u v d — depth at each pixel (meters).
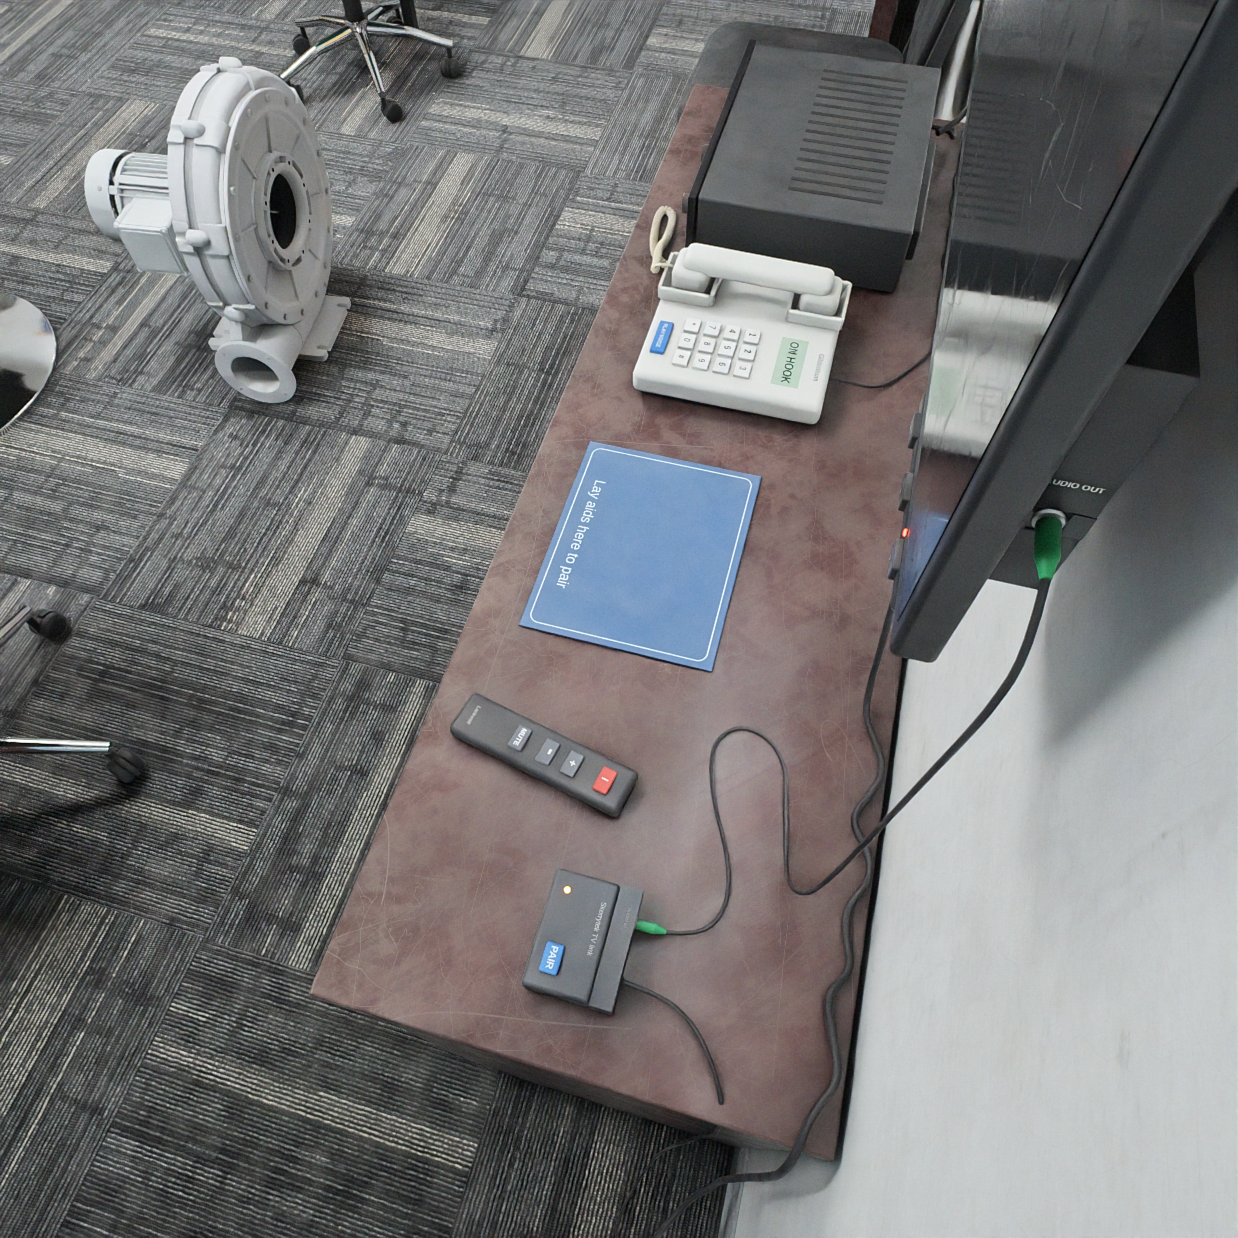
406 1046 1.285
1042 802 0.413
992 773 0.499
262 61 2.627
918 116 1.117
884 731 0.794
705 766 0.779
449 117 2.470
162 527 1.762
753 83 1.158
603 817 0.757
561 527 0.909
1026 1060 0.364
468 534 1.746
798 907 0.718
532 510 0.924
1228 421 0.321
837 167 1.065
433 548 1.730
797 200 1.034
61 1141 1.229
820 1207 0.668
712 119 1.277
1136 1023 0.287
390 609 1.660
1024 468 0.262
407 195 2.294
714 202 1.038
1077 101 0.257
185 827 1.453
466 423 1.893
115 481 1.823
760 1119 0.642
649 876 0.731
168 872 1.416
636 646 0.837
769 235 1.054
